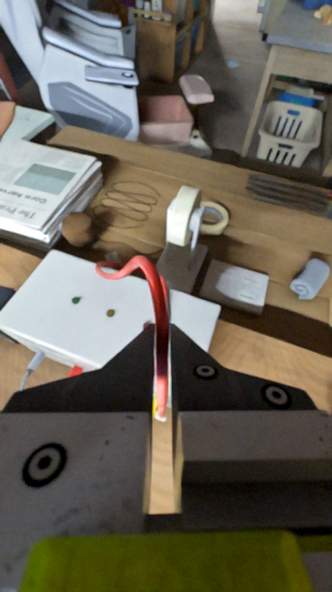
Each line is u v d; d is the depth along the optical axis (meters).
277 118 2.178
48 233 0.559
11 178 0.608
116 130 1.516
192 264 0.560
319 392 0.373
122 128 1.515
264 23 4.114
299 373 0.386
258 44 3.865
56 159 0.655
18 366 0.375
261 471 0.052
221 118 2.586
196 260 0.569
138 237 0.628
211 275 0.556
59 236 0.597
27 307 0.299
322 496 0.052
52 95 1.296
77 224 0.549
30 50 1.234
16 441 0.051
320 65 1.335
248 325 0.514
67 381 0.069
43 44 1.259
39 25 1.176
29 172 0.622
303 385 0.377
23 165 0.636
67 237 0.565
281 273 0.587
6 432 0.052
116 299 0.310
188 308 0.307
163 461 0.321
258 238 0.643
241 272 0.564
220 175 0.776
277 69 1.407
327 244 0.641
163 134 1.765
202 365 0.079
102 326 0.291
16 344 0.392
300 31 1.337
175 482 0.068
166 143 1.830
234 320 0.518
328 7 1.460
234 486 0.053
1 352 0.385
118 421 0.055
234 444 0.051
